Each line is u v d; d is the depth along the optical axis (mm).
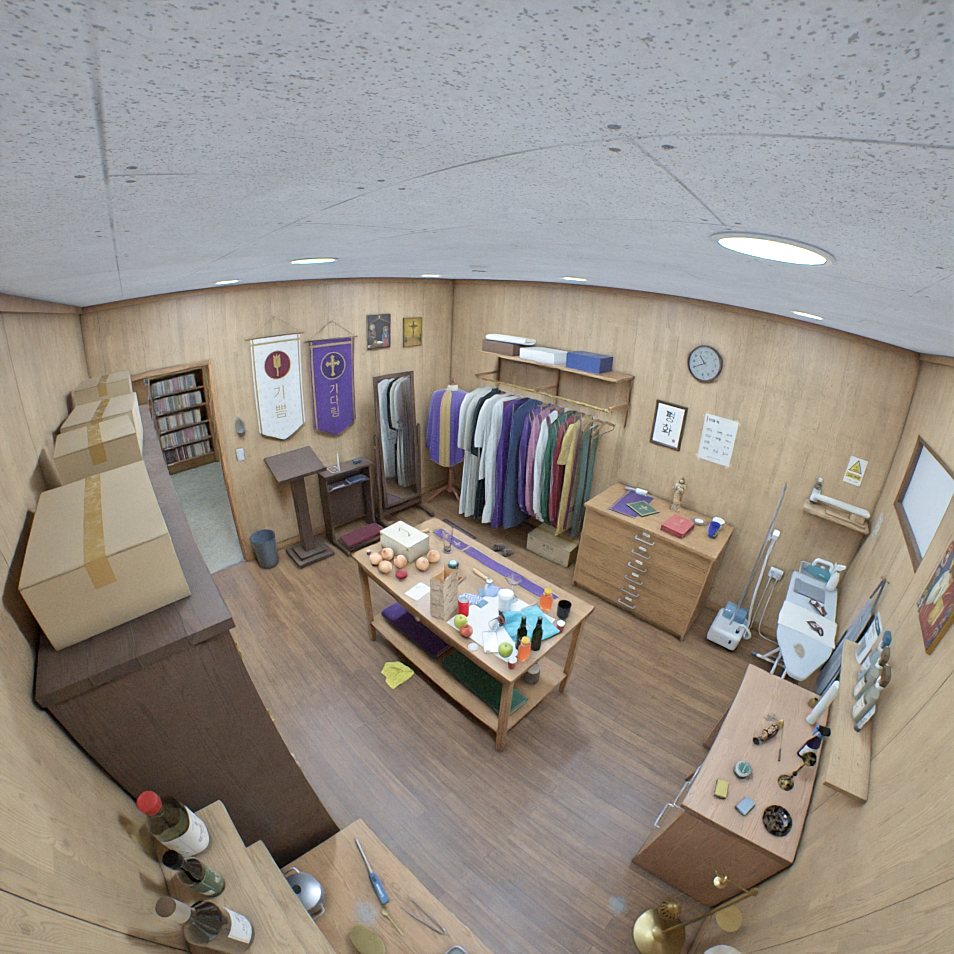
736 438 3150
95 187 224
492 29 119
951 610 859
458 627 2273
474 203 514
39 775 336
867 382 2269
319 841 1136
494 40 128
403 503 5035
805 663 1925
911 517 1667
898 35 66
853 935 501
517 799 2054
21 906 188
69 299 1264
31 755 342
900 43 69
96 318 2247
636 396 3703
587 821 1902
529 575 2793
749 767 1393
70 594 522
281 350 3572
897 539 1697
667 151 241
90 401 1464
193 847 539
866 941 458
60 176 182
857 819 806
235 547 4167
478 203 513
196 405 5650
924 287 382
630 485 3999
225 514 4764
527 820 1922
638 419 3754
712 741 2269
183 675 654
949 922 330
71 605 525
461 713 2648
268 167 291
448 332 5061
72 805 372
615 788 2100
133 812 555
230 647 730
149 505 749
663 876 1498
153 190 277
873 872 588
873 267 391
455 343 5116
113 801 504
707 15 90
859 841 725
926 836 507
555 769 2252
